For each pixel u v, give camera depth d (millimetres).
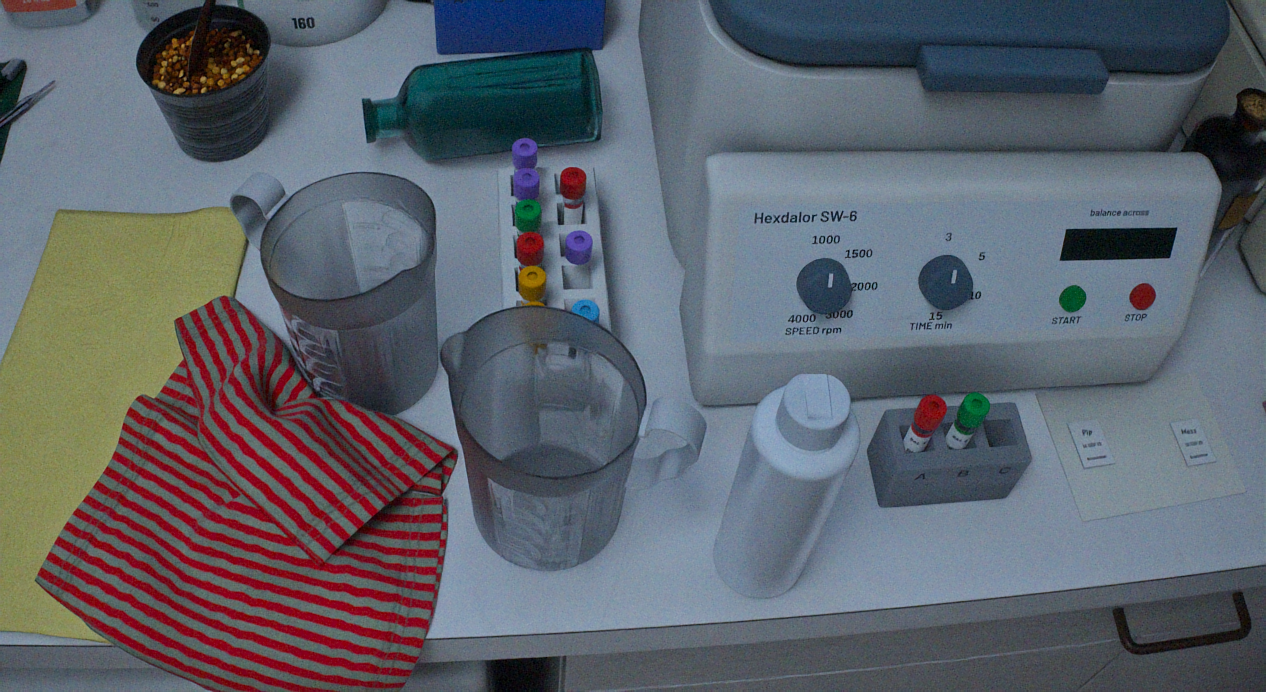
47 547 637
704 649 741
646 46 841
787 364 686
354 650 625
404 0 912
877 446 690
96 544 635
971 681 865
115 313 728
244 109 776
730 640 674
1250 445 730
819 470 537
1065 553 681
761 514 576
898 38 587
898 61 599
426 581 646
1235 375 761
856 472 704
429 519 667
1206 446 726
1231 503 705
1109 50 601
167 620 614
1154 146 666
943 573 670
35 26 880
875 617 668
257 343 699
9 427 677
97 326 722
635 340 747
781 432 540
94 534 638
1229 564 681
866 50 590
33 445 672
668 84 747
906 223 641
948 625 754
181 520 653
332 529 634
